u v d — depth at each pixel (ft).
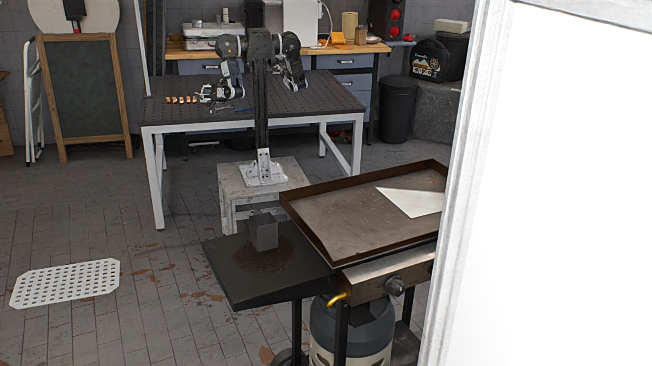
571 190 1.485
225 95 7.630
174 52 11.711
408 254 4.896
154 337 7.430
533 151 1.634
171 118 9.032
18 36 12.194
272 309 8.048
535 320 1.710
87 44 11.701
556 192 1.548
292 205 5.464
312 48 12.389
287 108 9.698
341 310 4.824
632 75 1.243
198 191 11.441
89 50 11.755
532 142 1.634
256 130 8.380
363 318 4.988
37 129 13.293
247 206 10.915
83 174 12.004
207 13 13.136
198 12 13.065
